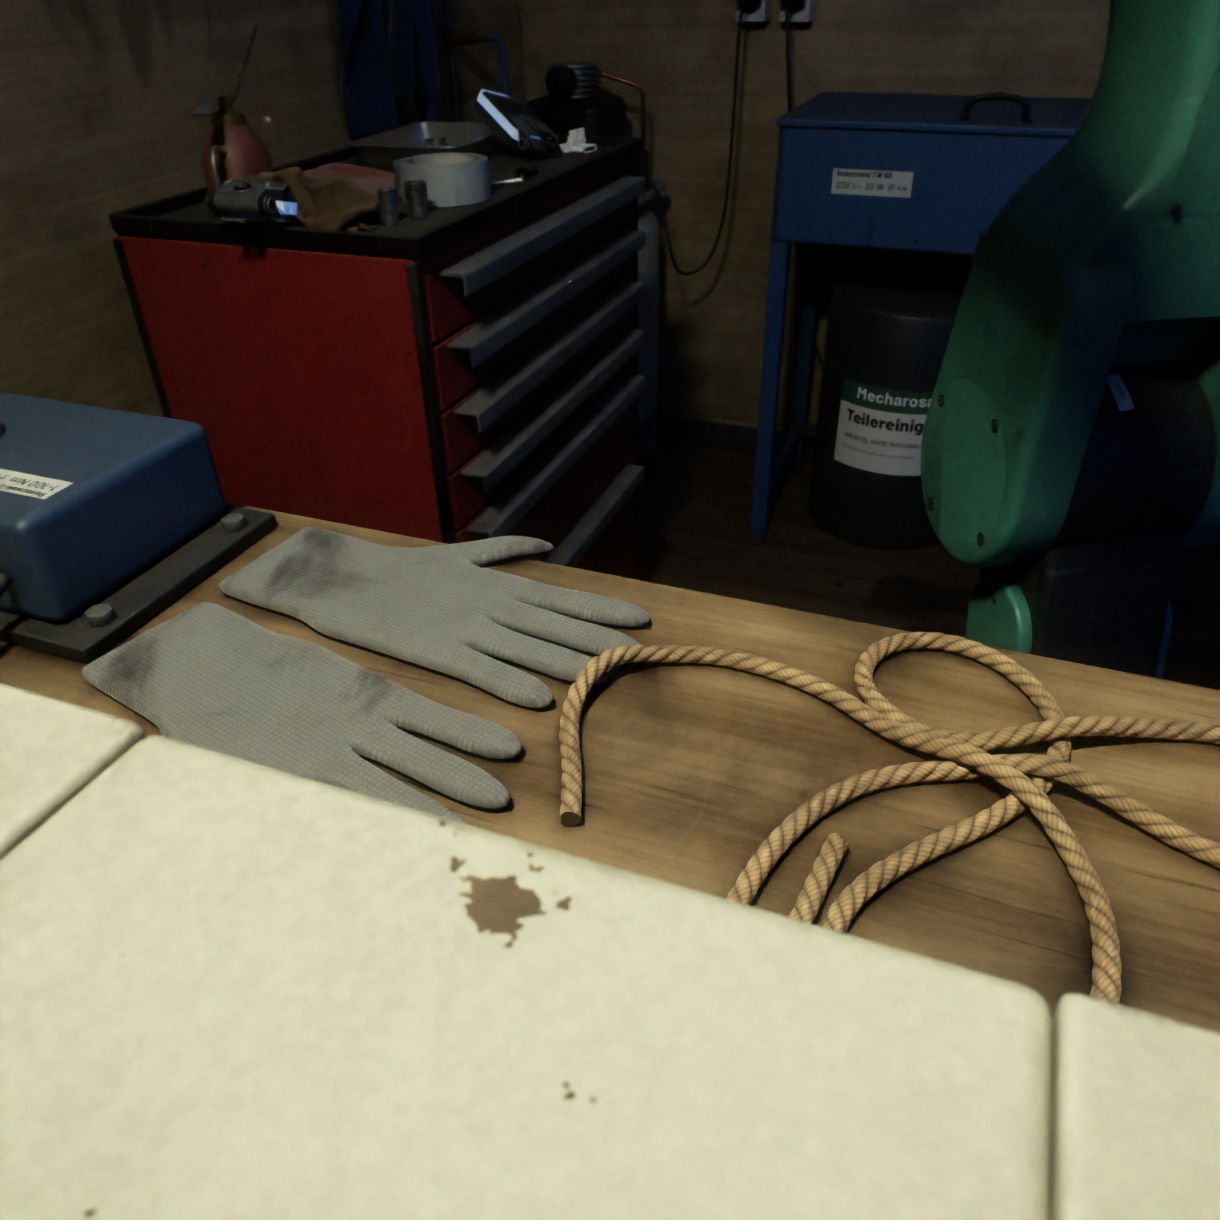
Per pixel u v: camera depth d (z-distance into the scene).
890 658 0.499
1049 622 0.732
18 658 0.514
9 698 0.164
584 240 1.408
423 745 0.435
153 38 1.413
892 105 1.965
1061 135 1.684
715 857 0.391
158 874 0.132
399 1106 0.104
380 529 1.227
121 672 0.484
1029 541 0.697
